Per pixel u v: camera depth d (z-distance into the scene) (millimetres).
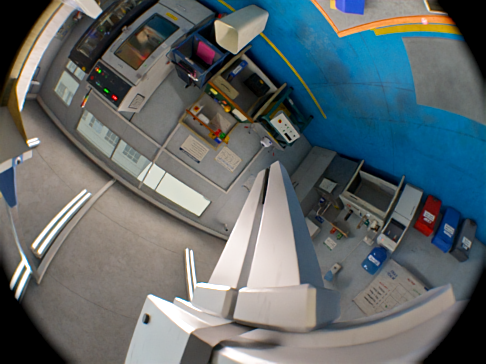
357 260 1505
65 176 990
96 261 784
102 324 336
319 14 585
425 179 835
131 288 887
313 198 2587
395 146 1083
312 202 2618
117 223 1409
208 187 2637
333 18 198
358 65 783
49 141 846
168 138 2092
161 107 1909
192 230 2683
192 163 2392
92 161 1679
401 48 321
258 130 2244
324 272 1651
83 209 1013
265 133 2114
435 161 590
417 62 281
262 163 2845
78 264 573
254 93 2123
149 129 1954
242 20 816
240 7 904
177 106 1994
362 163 1862
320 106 1753
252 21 841
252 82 1836
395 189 1303
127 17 651
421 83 362
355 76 912
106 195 1562
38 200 435
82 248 731
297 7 631
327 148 2626
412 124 690
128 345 337
